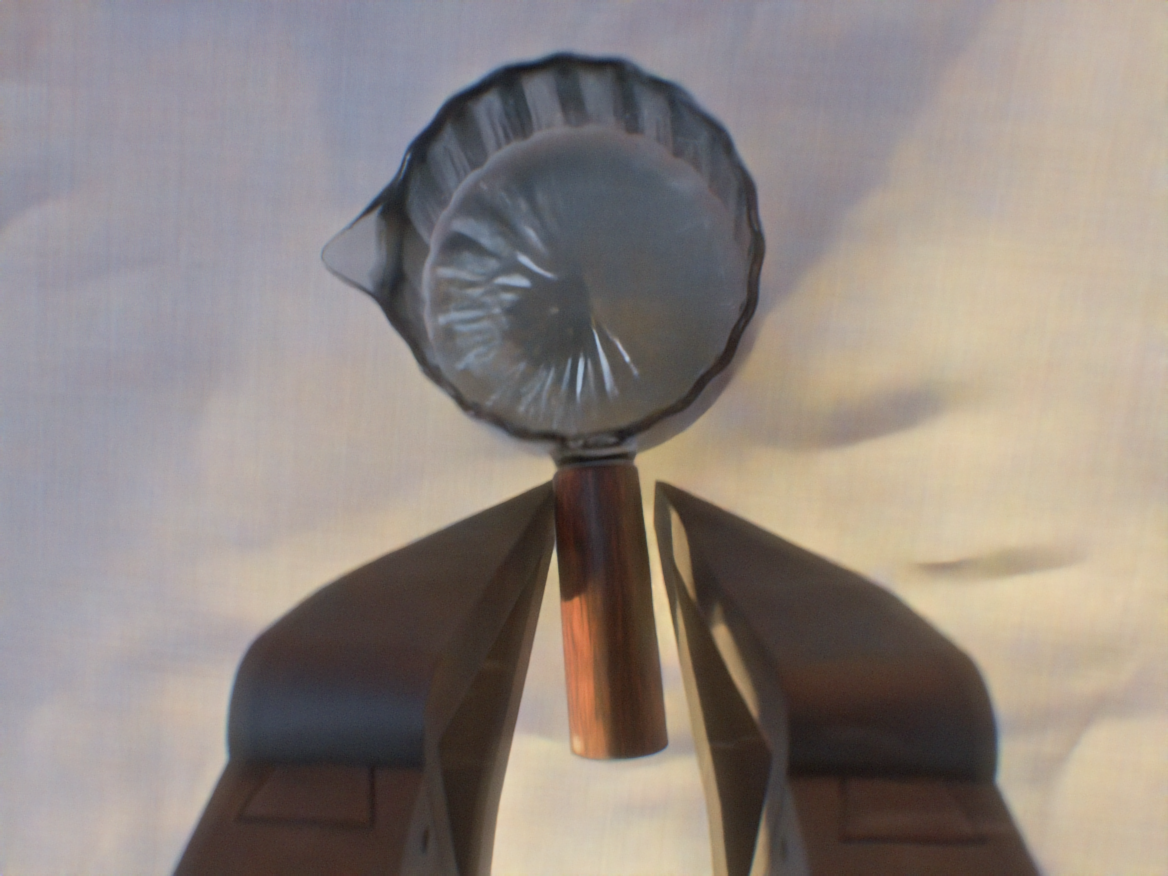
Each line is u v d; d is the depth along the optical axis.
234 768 0.071
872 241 0.174
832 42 0.170
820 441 0.180
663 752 0.191
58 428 0.187
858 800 0.067
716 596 0.095
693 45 0.171
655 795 0.192
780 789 0.072
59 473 0.188
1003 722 0.187
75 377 0.185
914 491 0.181
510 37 0.172
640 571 0.128
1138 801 0.188
